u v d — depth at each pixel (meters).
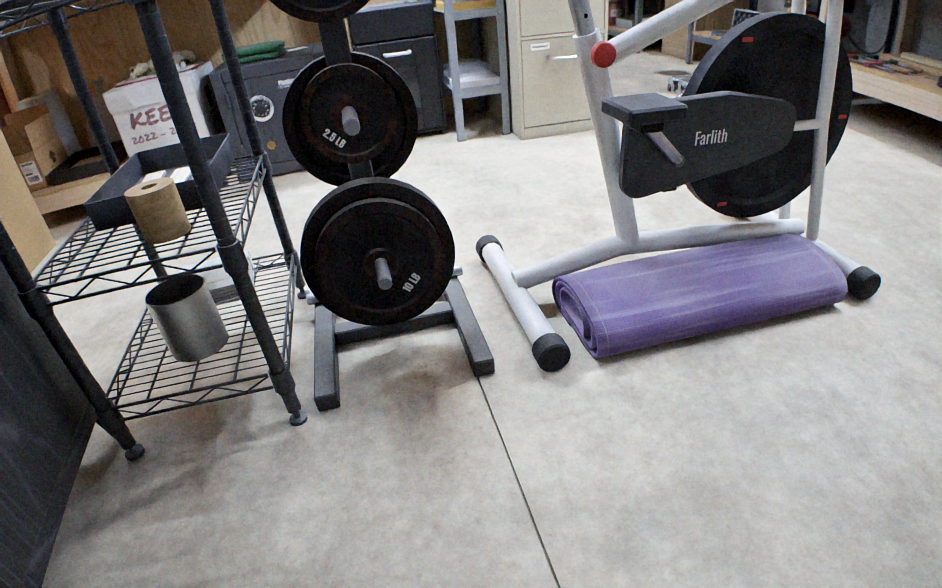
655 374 0.934
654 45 3.950
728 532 0.676
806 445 0.775
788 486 0.721
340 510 0.759
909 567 0.600
